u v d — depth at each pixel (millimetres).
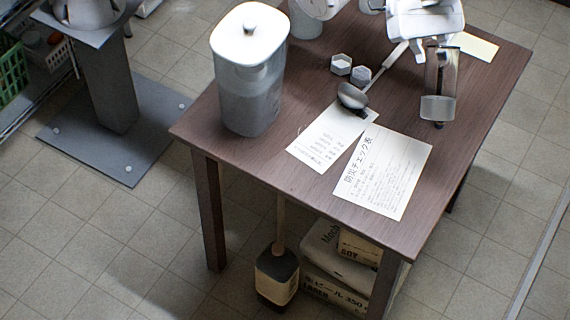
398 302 2162
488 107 1684
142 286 2180
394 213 1520
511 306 2160
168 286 2181
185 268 2215
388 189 1553
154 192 2365
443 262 2238
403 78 1729
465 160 1599
